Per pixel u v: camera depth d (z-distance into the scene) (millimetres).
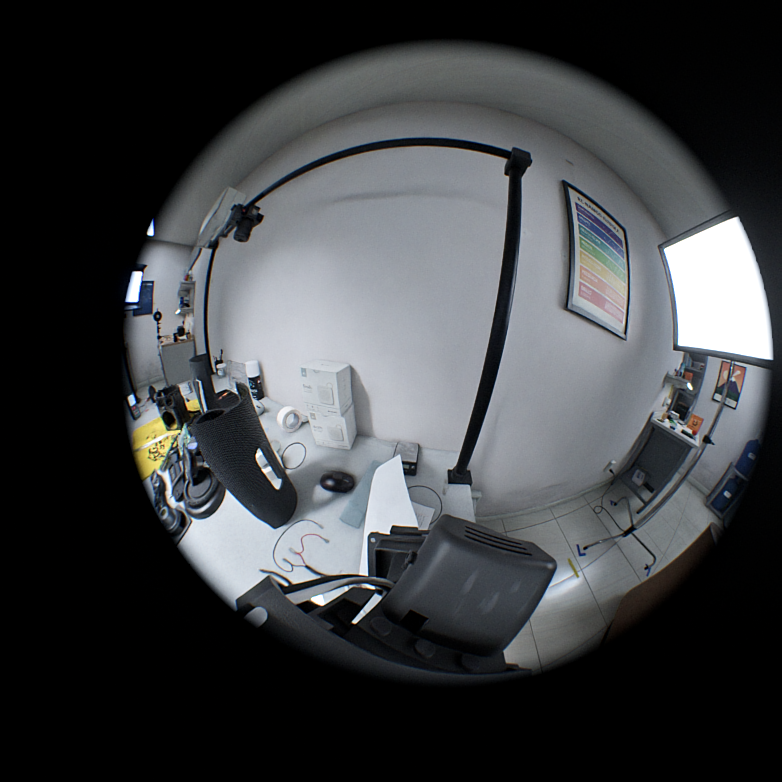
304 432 353
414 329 379
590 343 398
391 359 397
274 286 314
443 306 367
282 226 247
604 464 622
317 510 161
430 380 414
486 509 618
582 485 663
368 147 104
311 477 228
